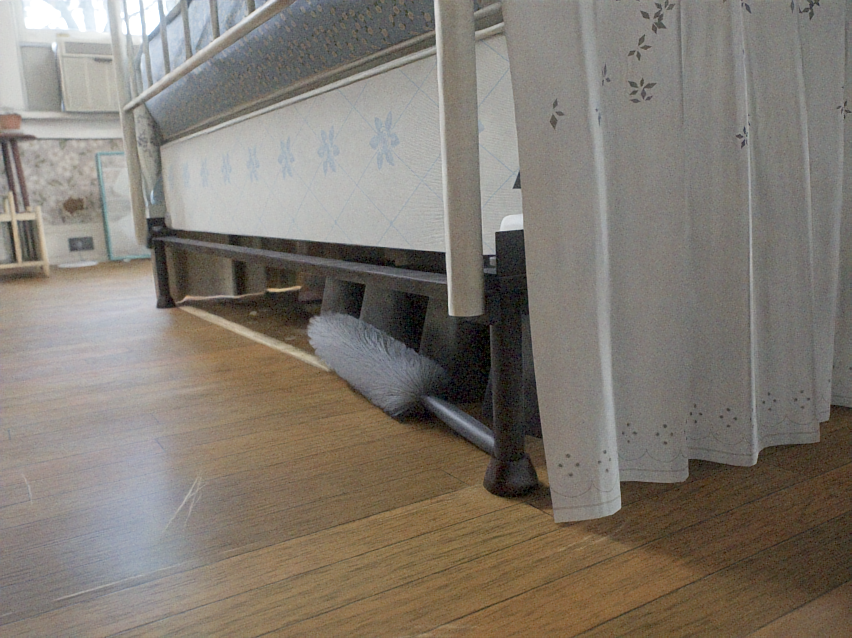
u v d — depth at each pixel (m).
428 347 1.002
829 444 0.739
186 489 0.707
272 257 1.099
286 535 0.600
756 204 0.705
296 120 1.065
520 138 0.585
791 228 0.705
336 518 0.627
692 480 0.668
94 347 1.438
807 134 0.693
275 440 0.835
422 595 0.501
